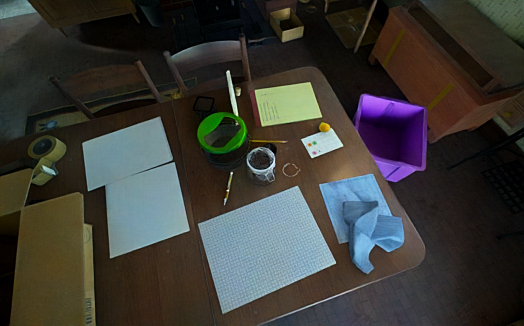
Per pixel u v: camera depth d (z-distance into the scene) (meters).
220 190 0.871
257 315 0.697
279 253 0.768
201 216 0.829
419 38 1.637
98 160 0.928
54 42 2.407
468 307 1.339
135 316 0.701
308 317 1.331
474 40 1.429
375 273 0.741
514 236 1.504
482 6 1.595
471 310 1.333
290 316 1.335
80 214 0.582
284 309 0.702
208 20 2.109
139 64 0.932
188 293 0.725
